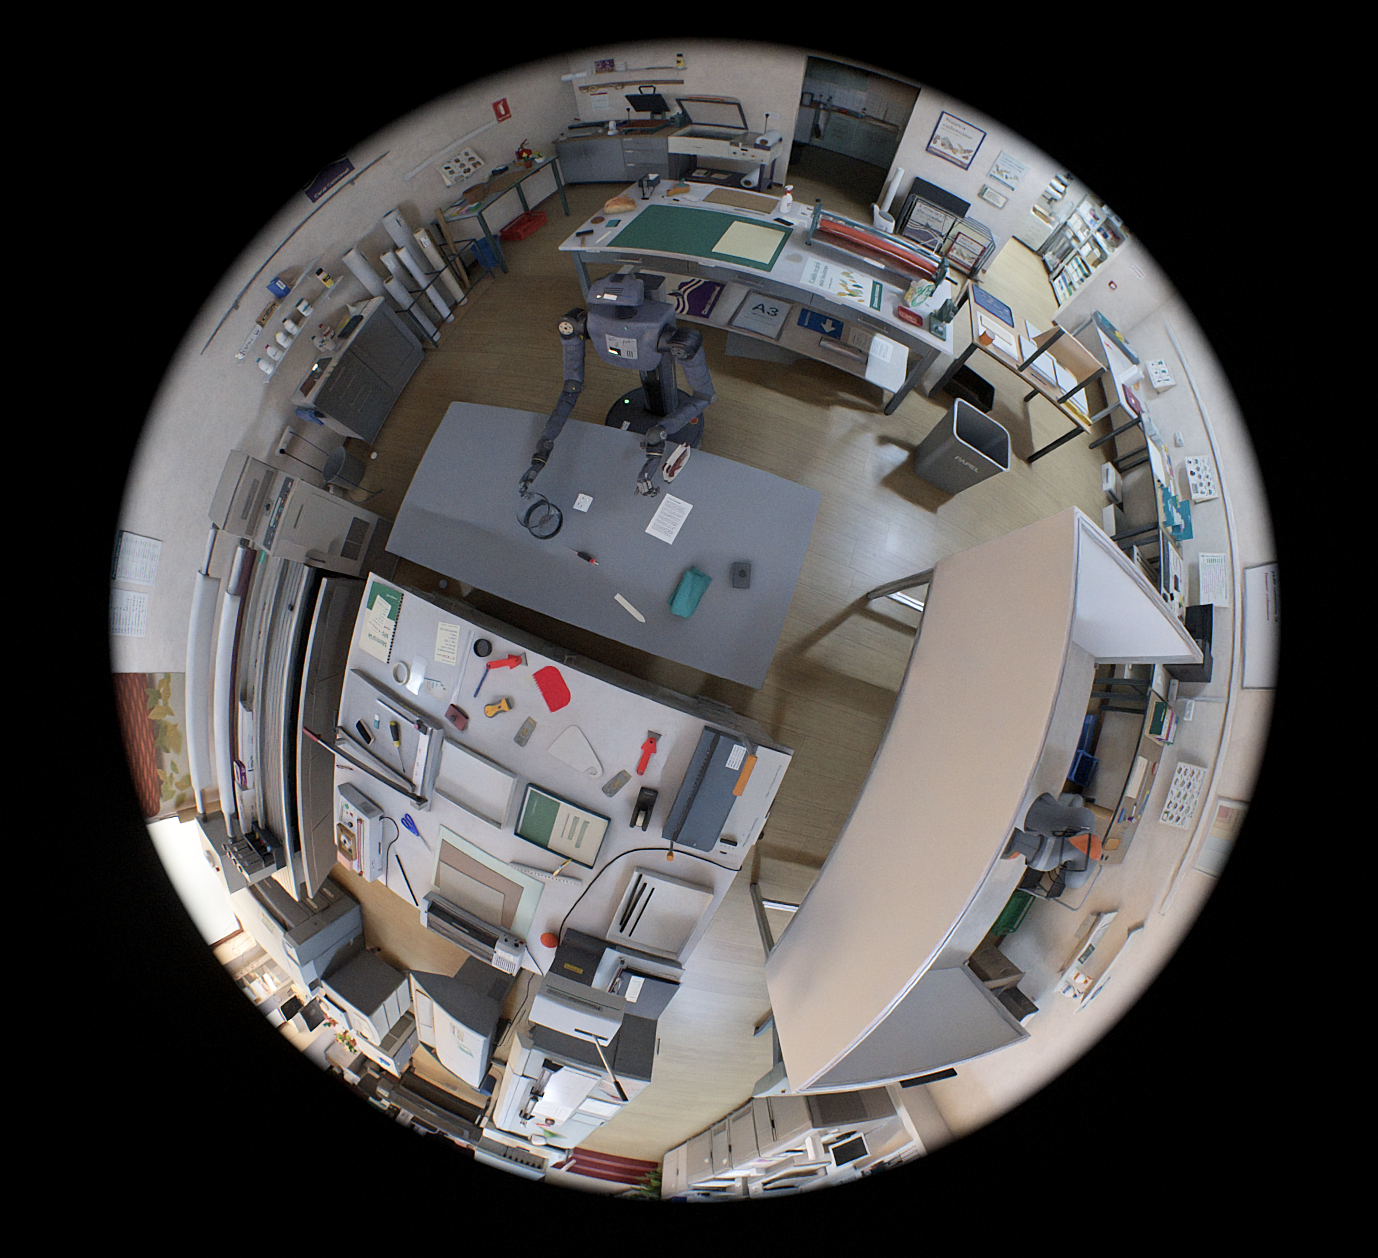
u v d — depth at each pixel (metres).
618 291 1.017
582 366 1.482
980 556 1.200
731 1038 2.127
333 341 1.585
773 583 1.627
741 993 2.176
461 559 1.635
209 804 1.196
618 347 1.327
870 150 2.529
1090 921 1.267
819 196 2.670
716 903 1.383
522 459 1.663
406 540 1.642
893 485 2.409
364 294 1.649
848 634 2.350
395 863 1.377
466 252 2.344
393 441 2.445
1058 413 2.484
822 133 2.683
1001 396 2.477
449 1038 1.228
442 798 1.406
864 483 2.408
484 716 1.430
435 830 1.395
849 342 2.250
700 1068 2.084
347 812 1.264
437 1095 1.542
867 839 1.276
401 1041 1.553
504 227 2.453
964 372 2.387
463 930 1.262
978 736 0.934
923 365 1.792
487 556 1.635
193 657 0.918
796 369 2.463
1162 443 1.468
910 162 1.599
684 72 1.043
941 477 2.273
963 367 2.347
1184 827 0.865
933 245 2.444
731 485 1.652
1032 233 2.356
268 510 1.148
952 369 2.044
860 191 2.707
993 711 0.907
